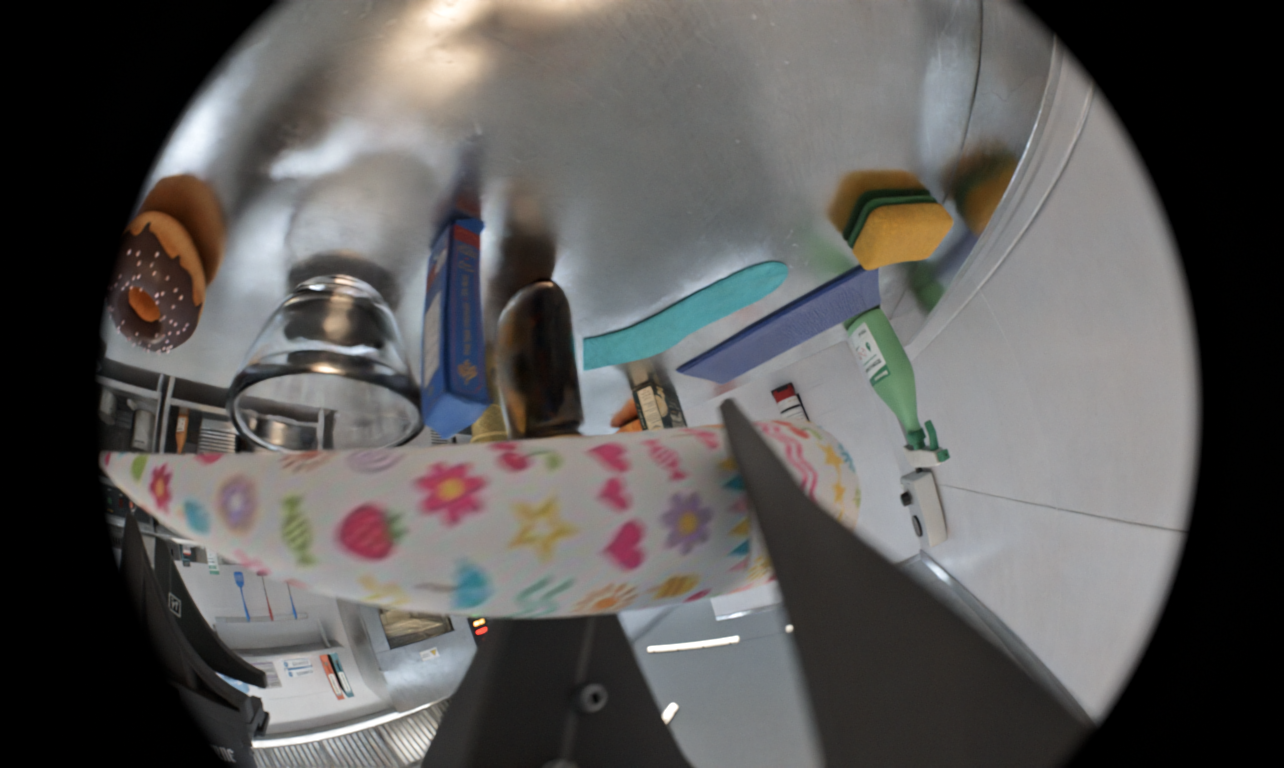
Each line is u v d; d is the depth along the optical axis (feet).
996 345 0.941
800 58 0.312
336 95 0.165
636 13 0.230
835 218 0.763
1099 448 0.367
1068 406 0.533
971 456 1.460
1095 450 0.390
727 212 0.682
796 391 7.619
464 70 0.243
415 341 0.747
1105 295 0.237
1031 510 0.839
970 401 1.334
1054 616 0.506
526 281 0.715
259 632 2.382
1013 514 1.015
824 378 7.349
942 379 1.619
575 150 0.444
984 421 1.224
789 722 4.924
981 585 1.417
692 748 5.032
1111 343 0.259
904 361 1.393
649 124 0.429
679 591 0.168
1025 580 0.845
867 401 6.820
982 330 1.017
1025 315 0.676
